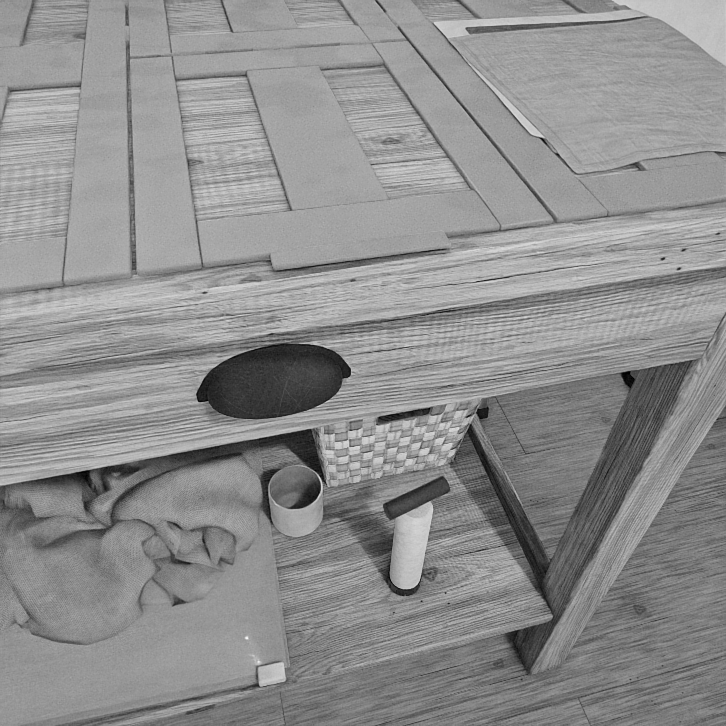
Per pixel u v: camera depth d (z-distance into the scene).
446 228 0.383
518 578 0.966
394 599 0.938
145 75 0.522
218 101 0.503
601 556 0.798
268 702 1.024
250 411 0.422
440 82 0.529
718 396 0.606
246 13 0.630
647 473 0.677
